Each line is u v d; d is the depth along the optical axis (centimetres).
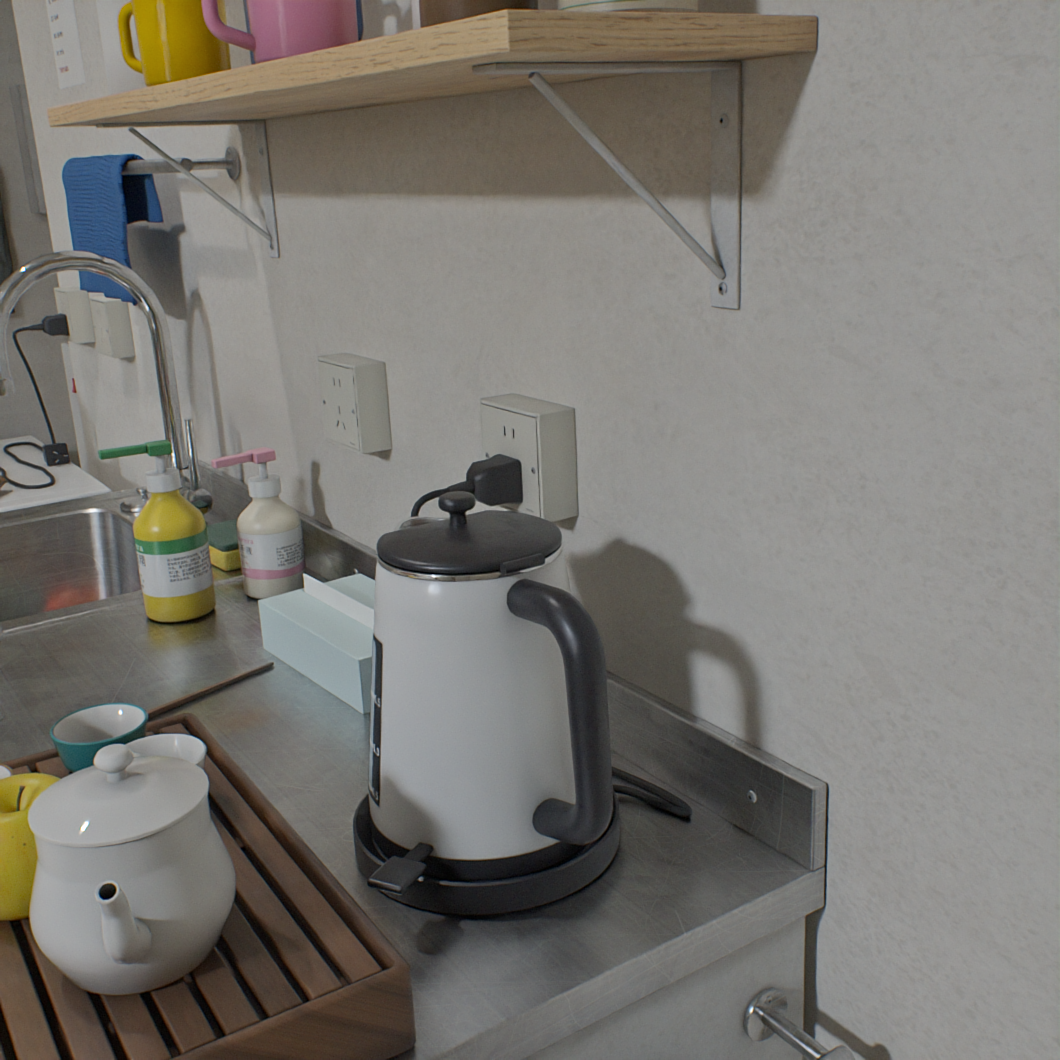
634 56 63.1
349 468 129.4
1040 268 58.1
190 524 124.8
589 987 69.4
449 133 99.4
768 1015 78.4
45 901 61.2
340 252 120.6
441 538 75.5
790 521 75.5
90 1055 58.7
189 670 114.6
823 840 78.3
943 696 68.3
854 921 78.1
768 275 72.9
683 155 76.9
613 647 94.6
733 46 63.2
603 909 75.6
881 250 65.6
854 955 78.8
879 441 68.3
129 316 185.4
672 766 88.8
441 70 66.3
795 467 74.2
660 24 60.4
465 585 72.3
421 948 72.8
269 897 70.4
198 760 78.2
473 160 97.2
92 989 62.3
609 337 87.1
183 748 81.8
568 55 60.1
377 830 79.6
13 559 166.0
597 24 58.4
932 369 64.4
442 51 60.8
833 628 74.3
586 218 86.5
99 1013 67.8
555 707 75.8
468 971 70.6
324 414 123.5
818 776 78.1
